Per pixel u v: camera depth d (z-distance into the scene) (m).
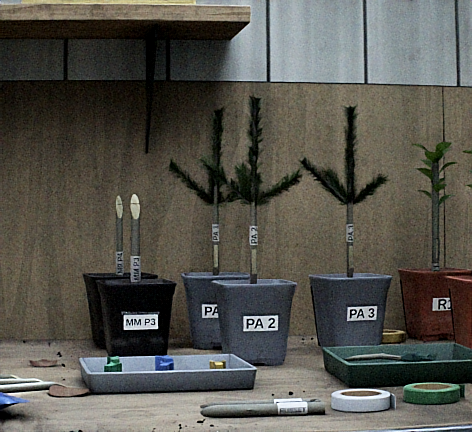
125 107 1.622
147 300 1.338
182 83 1.635
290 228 1.661
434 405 1.041
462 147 1.703
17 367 1.307
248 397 1.104
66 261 1.610
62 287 1.610
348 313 1.427
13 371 1.273
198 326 1.486
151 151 1.628
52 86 1.605
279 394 1.121
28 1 1.506
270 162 1.656
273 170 1.657
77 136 1.611
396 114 1.686
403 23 1.686
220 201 1.524
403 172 1.688
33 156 1.602
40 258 1.604
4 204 1.596
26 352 1.448
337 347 1.297
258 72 1.652
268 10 1.655
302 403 1.003
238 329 1.317
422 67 1.691
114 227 1.621
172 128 1.633
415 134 1.691
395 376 1.156
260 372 1.275
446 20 1.697
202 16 1.466
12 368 1.298
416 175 1.691
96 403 1.067
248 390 1.147
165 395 1.117
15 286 1.599
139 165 1.626
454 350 1.307
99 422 0.970
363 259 1.679
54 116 1.606
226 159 1.646
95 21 1.453
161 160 1.631
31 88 1.600
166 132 1.632
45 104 1.604
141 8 1.453
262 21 1.652
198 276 1.476
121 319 1.334
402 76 1.686
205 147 1.641
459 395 1.061
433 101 1.695
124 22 1.466
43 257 1.605
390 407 1.036
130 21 1.459
